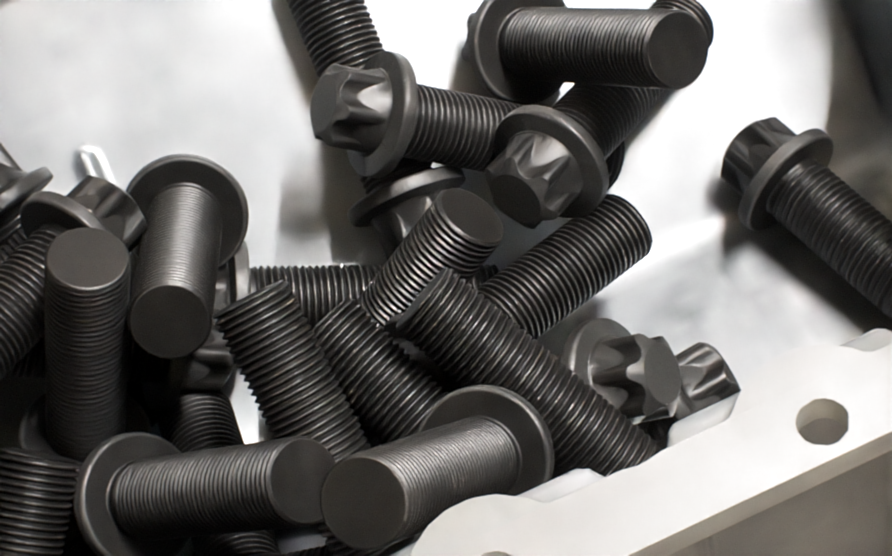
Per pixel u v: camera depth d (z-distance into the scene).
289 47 0.525
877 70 0.527
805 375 0.384
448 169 0.501
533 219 0.483
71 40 0.522
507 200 0.484
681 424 0.387
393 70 0.486
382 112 0.483
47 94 0.521
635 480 0.379
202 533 0.435
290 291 0.441
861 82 0.533
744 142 0.515
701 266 0.524
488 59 0.506
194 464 0.431
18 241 0.483
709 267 0.524
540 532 0.377
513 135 0.488
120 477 0.450
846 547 0.445
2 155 0.500
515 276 0.481
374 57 0.495
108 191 0.470
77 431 0.464
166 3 0.524
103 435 0.466
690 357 0.480
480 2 0.529
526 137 0.483
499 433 0.423
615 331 0.470
